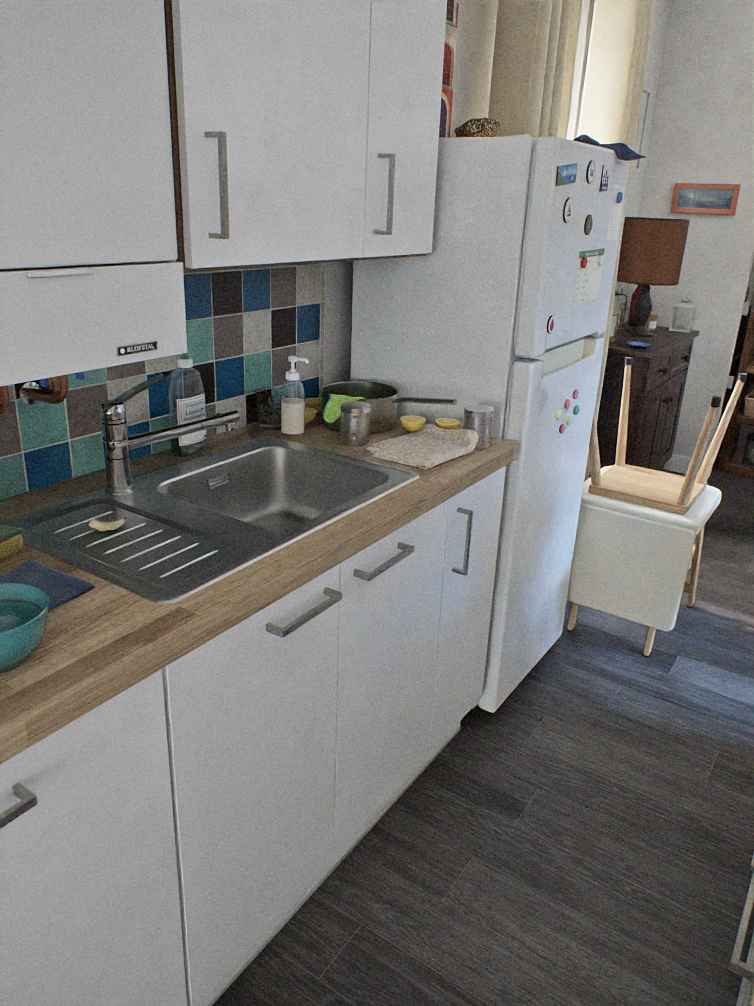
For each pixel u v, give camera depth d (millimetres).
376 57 1509
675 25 3925
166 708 1078
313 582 1304
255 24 1235
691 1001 1500
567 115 2574
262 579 1174
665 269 3742
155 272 1147
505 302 1847
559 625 2596
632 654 2662
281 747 1341
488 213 1808
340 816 1595
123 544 1275
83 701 911
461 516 1755
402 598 1600
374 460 1730
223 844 1261
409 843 1842
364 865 1776
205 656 1111
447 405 2019
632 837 1886
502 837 1870
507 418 1941
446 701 1945
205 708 1139
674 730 2281
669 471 4551
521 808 1963
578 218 1877
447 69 2317
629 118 3109
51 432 1487
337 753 1520
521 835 1879
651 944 1613
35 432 1459
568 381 2094
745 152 3909
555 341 1941
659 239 3691
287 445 1802
